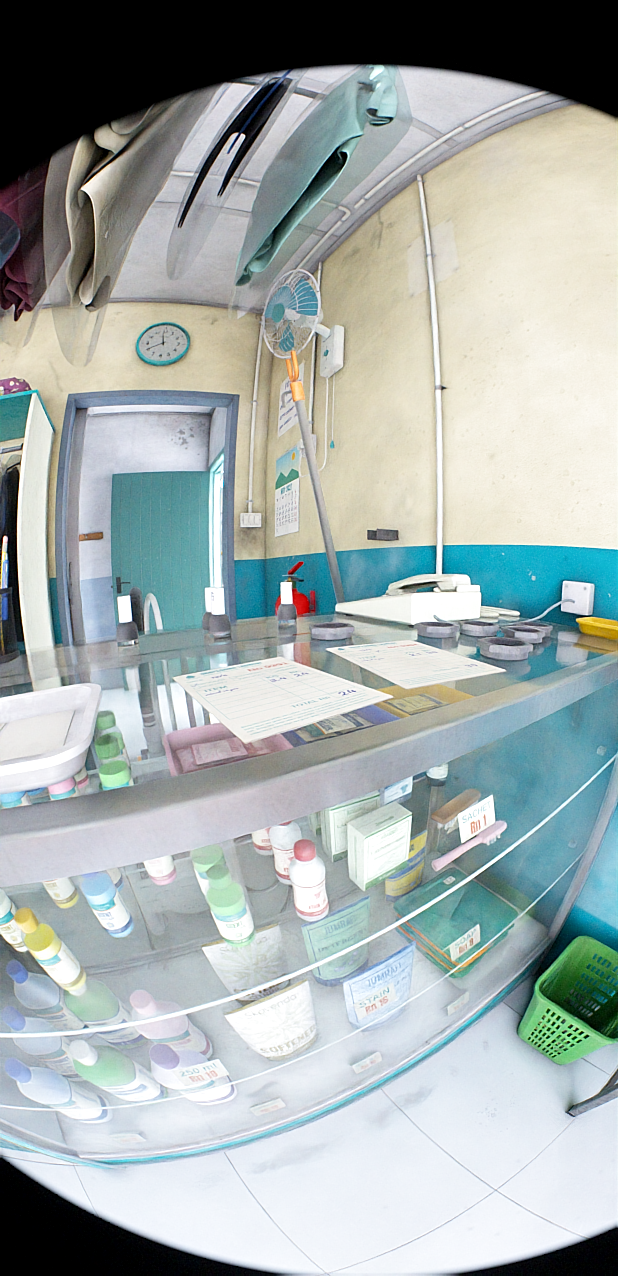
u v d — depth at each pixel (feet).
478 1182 0.621
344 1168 0.836
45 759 0.362
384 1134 1.141
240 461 5.816
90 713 0.517
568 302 1.449
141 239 2.030
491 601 2.720
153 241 2.177
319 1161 0.885
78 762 0.424
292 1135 1.091
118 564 9.187
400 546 3.478
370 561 3.915
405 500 3.302
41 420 2.957
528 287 1.613
